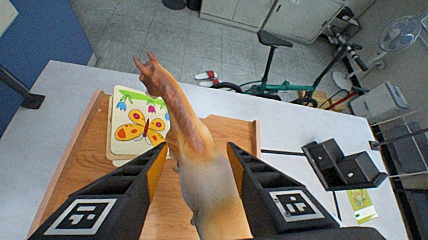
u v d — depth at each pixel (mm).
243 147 347
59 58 1054
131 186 74
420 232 1599
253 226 81
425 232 1448
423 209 1477
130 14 1940
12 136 524
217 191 121
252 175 90
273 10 2184
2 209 439
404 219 1726
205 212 113
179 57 1848
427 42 1737
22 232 432
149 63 131
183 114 126
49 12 908
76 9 1131
